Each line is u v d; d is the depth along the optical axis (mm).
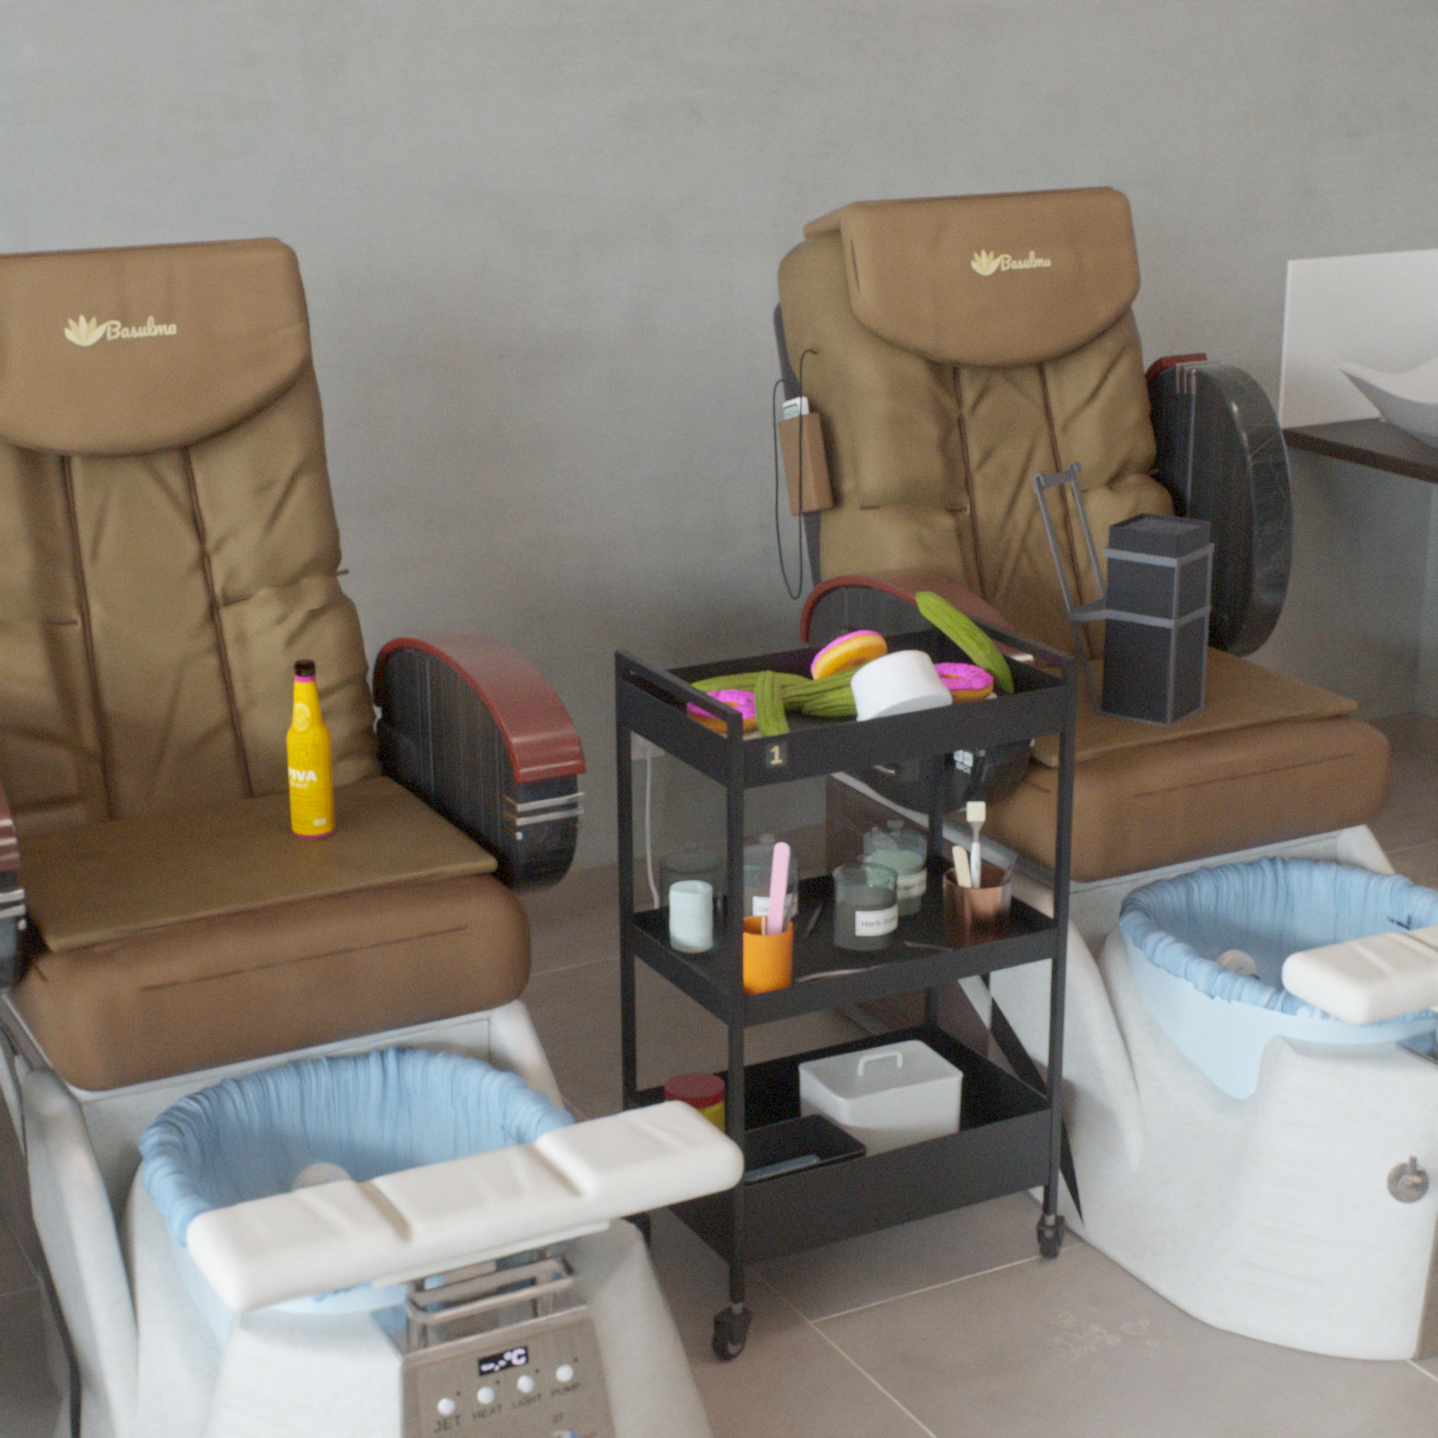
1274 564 4072
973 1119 3614
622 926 3386
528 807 3193
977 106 4705
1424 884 4865
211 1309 2792
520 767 3168
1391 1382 3206
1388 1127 3230
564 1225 2605
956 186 4728
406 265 4259
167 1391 2823
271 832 3290
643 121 4395
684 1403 2842
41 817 3296
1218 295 5084
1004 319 3968
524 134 4298
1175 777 3588
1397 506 5461
